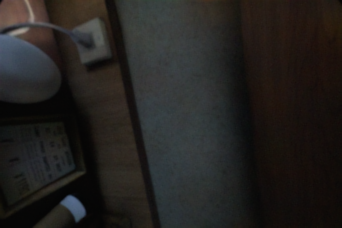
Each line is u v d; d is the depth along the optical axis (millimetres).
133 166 365
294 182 133
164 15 275
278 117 144
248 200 287
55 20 360
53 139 318
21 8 308
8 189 249
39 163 290
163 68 295
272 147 171
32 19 319
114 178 394
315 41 87
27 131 282
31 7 326
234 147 277
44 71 248
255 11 172
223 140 282
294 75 110
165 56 289
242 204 292
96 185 423
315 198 107
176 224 356
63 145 336
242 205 293
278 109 142
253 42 189
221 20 246
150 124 329
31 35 318
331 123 83
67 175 342
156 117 321
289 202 150
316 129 95
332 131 83
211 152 294
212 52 259
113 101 348
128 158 365
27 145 277
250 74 220
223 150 285
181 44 275
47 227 265
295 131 118
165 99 306
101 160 398
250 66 214
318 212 106
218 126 280
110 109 356
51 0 352
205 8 251
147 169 350
